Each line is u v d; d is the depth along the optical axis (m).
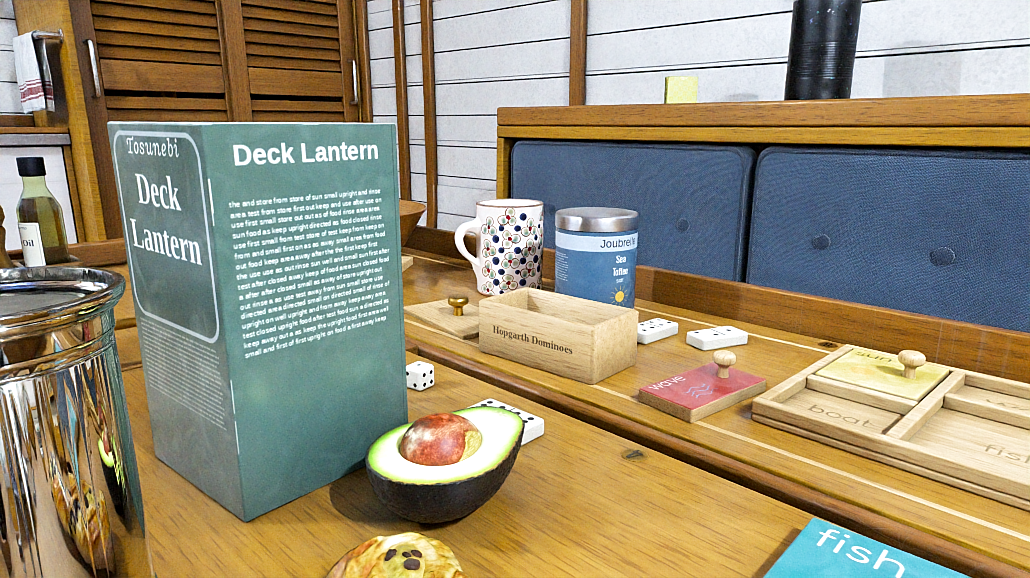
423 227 1.063
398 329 0.402
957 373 0.509
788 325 0.662
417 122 2.194
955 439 0.425
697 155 1.160
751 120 1.073
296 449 0.361
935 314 0.941
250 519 0.347
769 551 0.323
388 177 0.379
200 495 0.372
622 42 1.586
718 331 0.621
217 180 0.306
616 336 0.537
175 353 0.363
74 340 0.217
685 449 0.424
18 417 0.207
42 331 0.206
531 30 1.779
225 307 0.318
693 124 1.147
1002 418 0.448
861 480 0.387
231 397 0.329
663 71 1.523
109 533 0.236
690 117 1.148
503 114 1.466
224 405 0.335
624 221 0.654
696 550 0.324
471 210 2.069
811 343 0.626
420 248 1.076
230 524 0.345
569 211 0.697
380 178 0.375
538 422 0.434
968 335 0.555
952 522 0.348
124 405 0.247
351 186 0.361
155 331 0.376
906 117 0.920
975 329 0.551
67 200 1.936
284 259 0.337
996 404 0.454
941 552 0.327
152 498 0.369
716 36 1.420
